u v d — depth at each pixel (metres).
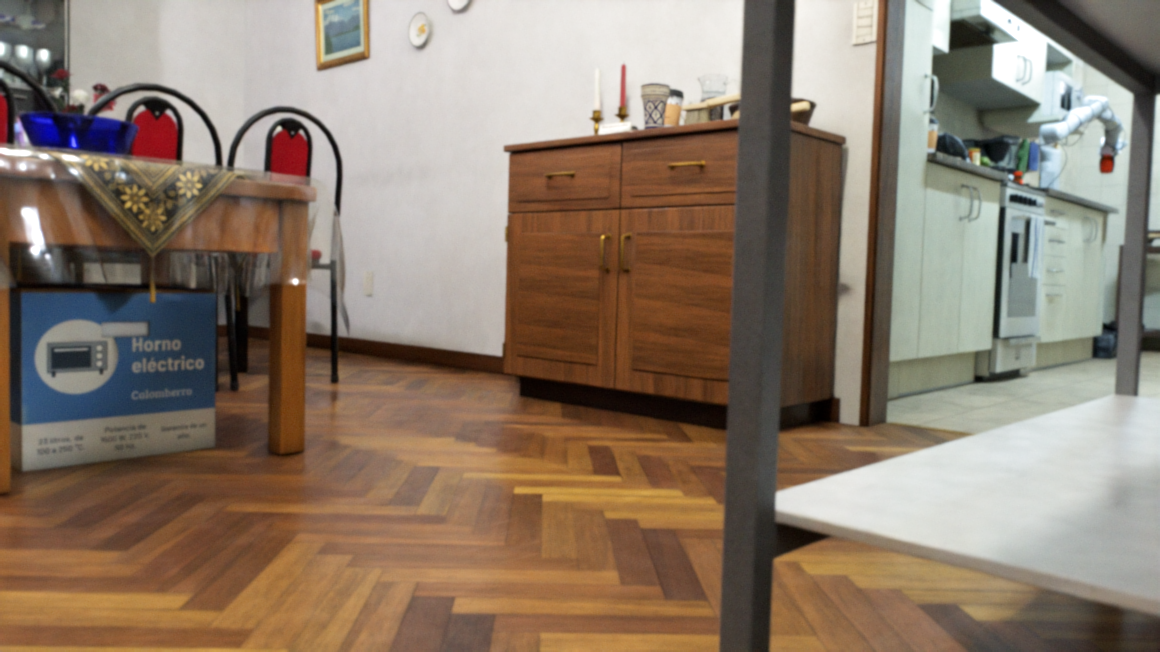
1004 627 1.099
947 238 3.395
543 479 1.819
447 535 1.415
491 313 3.726
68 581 1.164
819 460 2.092
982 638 1.062
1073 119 4.390
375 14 4.254
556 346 2.848
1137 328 1.618
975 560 0.638
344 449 2.062
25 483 1.666
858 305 2.618
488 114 3.715
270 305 1.984
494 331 3.715
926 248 3.252
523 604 1.129
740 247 0.735
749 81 0.726
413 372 3.652
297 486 1.702
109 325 1.864
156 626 1.028
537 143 2.874
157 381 1.937
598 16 3.289
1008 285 3.859
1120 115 6.579
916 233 3.178
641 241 2.603
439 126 3.938
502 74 3.652
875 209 2.566
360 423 2.414
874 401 2.619
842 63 2.638
